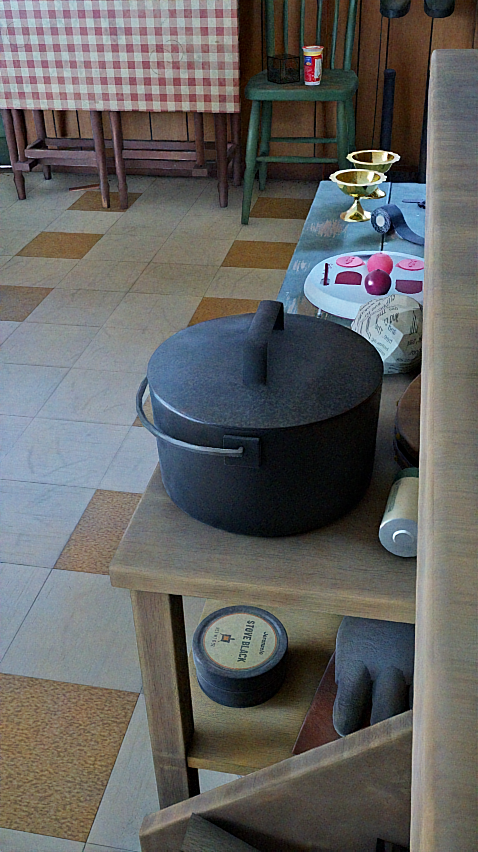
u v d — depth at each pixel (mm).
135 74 2737
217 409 539
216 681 703
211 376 568
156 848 653
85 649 1277
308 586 539
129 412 1855
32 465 1692
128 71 2736
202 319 2246
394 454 662
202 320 2240
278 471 543
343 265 1309
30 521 1541
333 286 1247
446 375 110
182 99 2752
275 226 2846
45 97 2836
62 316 2284
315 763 561
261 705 718
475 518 85
